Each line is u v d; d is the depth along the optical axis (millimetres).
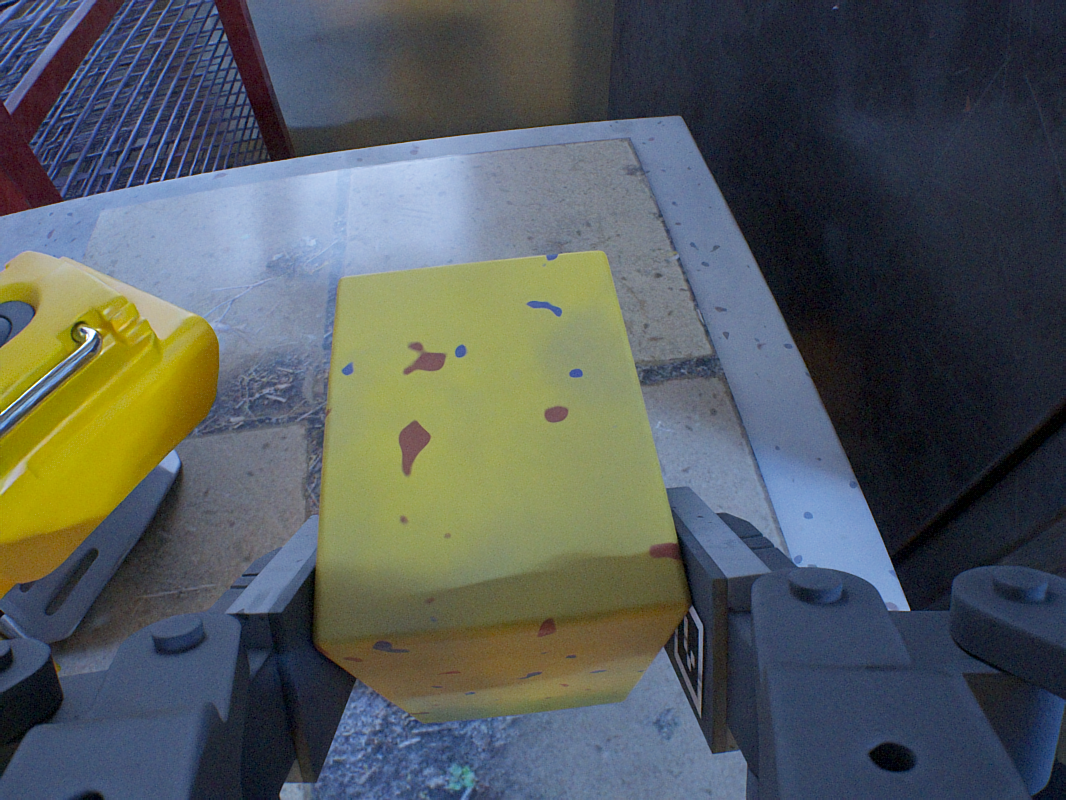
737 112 280
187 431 145
